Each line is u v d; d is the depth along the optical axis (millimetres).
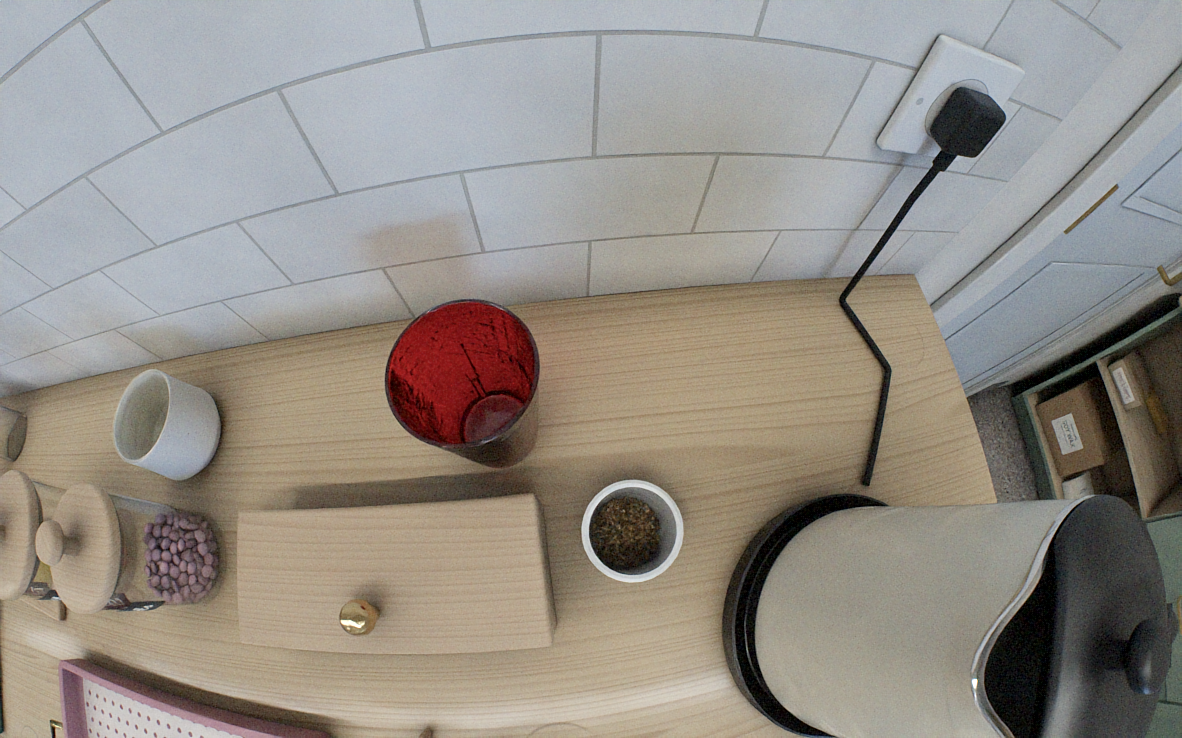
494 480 307
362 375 336
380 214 240
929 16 138
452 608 219
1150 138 162
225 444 309
